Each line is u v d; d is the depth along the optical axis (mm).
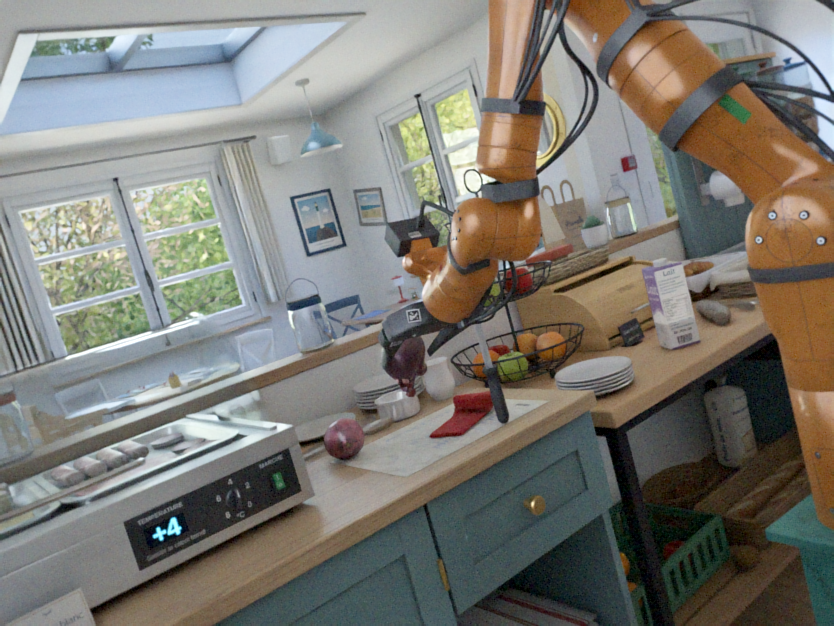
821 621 724
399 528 1057
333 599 995
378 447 1313
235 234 5745
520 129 799
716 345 1588
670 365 1533
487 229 812
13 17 2748
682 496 2161
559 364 1718
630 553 1949
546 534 1229
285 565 929
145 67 4674
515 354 1684
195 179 5603
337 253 6273
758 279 676
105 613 919
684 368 1489
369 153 5955
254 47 4750
